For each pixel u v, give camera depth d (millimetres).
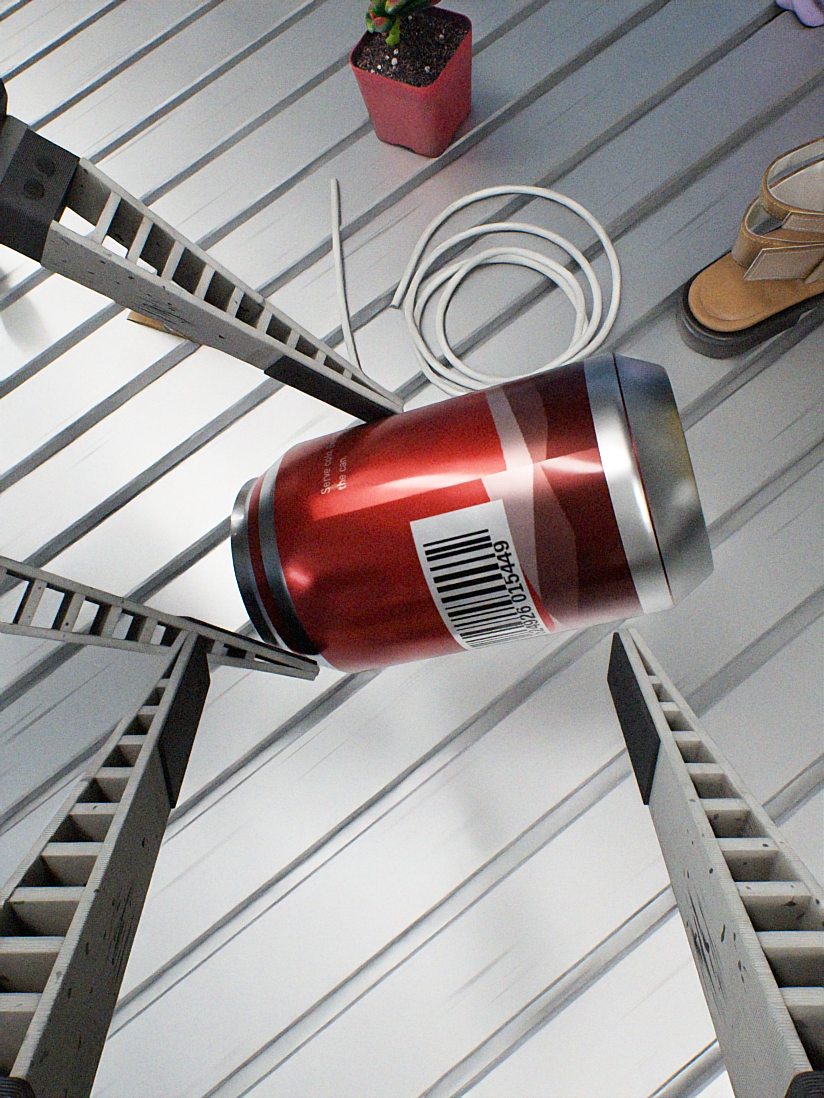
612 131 522
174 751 162
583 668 416
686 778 145
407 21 497
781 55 513
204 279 208
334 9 580
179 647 180
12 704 454
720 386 459
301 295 510
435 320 490
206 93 573
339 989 398
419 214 516
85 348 521
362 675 443
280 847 410
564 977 386
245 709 434
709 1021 362
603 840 390
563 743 406
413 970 385
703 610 416
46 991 111
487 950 383
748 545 423
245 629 453
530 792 401
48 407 511
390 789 421
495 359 477
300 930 397
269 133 553
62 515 486
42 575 186
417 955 386
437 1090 379
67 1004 113
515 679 419
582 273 486
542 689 416
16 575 194
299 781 419
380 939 391
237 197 541
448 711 419
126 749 155
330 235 521
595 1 548
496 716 427
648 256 483
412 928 401
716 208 487
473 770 408
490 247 501
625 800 394
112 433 499
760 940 118
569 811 407
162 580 475
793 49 513
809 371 447
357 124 545
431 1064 372
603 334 465
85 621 463
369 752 418
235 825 417
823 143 405
